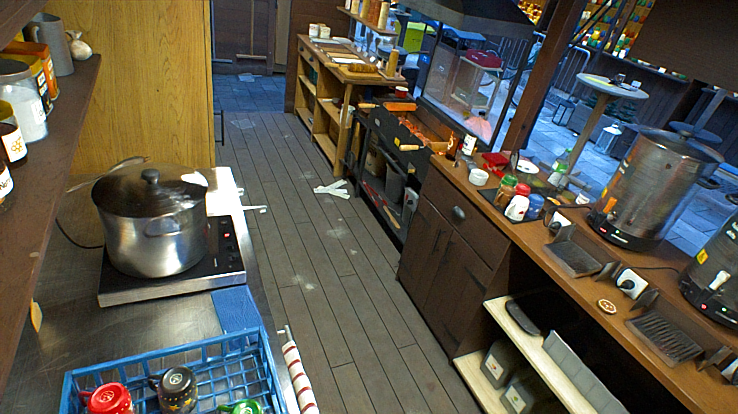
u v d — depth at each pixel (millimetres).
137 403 852
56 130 854
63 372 882
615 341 1706
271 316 1113
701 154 1273
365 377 1998
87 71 1146
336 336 2169
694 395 1103
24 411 805
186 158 1662
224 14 4885
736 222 1161
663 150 1294
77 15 1250
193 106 1553
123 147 1533
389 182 3046
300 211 3059
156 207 968
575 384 1562
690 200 1352
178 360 956
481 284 1848
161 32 1368
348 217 3114
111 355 935
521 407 1818
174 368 836
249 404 806
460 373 2098
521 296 1951
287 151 3822
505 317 1811
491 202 1783
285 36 5292
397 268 2725
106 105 1427
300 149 3909
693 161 1258
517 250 1723
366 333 2224
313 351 2064
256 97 4814
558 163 1896
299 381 1024
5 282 524
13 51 879
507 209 1662
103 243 1219
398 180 2976
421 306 2353
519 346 1693
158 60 1413
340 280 2529
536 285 2009
